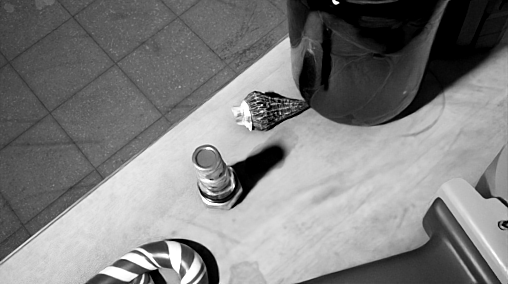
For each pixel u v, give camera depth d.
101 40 1.512
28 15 1.567
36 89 1.468
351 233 0.360
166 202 0.379
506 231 0.291
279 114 0.384
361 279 0.304
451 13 0.367
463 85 0.394
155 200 0.380
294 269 0.354
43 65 1.496
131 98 1.432
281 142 0.389
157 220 0.375
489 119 0.383
